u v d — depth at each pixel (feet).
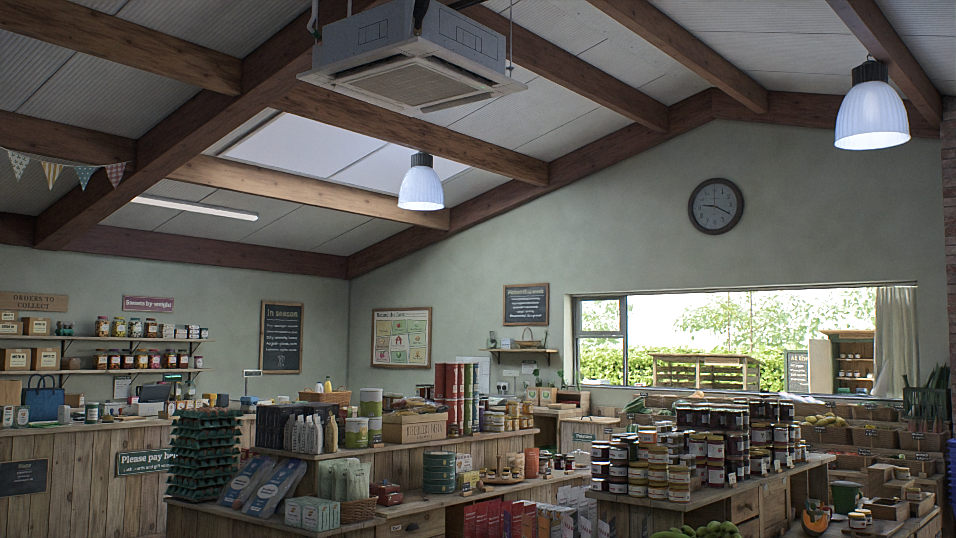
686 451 12.140
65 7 15.806
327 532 12.473
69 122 20.228
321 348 34.137
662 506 10.057
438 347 32.047
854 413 21.535
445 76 14.775
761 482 11.892
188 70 17.849
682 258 25.908
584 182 28.454
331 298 34.708
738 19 18.101
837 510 14.318
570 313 28.854
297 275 33.339
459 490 15.866
